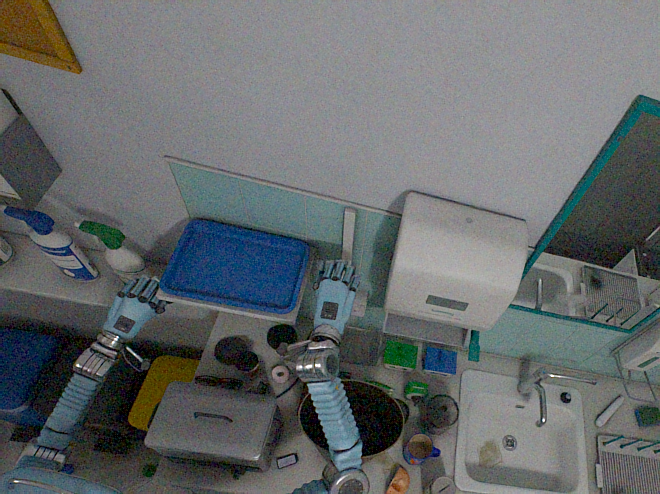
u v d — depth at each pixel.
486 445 1.585
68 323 1.707
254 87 0.770
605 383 1.700
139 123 0.856
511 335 1.484
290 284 1.066
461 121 0.796
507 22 0.647
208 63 0.738
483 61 0.699
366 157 0.885
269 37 0.693
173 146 0.899
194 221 1.053
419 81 0.736
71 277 1.171
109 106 0.828
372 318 1.456
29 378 1.581
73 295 1.171
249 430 1.081
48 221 1.006
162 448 1.023
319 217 1.039
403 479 1.294
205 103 0.805
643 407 1.696
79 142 0.910
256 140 0.869
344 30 0.675
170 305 1.509
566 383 1.652
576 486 1.472
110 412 1.599
